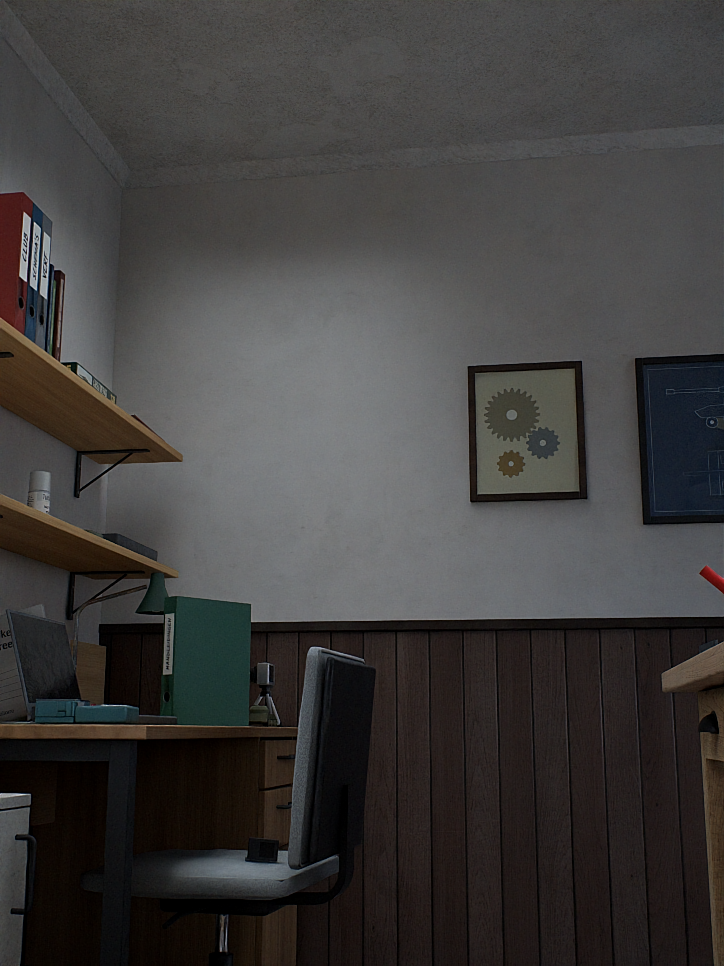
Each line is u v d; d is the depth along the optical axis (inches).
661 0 116.07
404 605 135.40
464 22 119.77
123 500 143.93
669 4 116.70
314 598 137.34
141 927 115.91
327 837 91.19
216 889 88.09
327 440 141.21
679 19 119.15
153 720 98.48
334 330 144.08
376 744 132.32
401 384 141.16
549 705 130.08
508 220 143.36
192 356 146.49
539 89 132.22
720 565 130.48
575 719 129.32
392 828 130.08
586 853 126.17
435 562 135.87
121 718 83.72
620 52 124.97
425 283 143.41
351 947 128.12
